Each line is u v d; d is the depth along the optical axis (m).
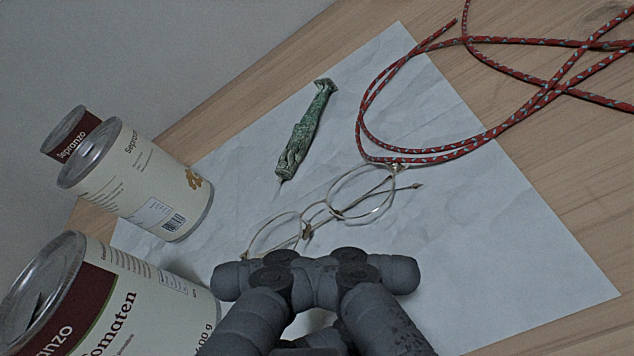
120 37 0.467
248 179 0.354
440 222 0.212
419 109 0.274
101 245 0.224
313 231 0.266
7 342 0.195
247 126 0.418
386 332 0.109
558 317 0.156
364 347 0.111
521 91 0.232
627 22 0.217
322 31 0.445
